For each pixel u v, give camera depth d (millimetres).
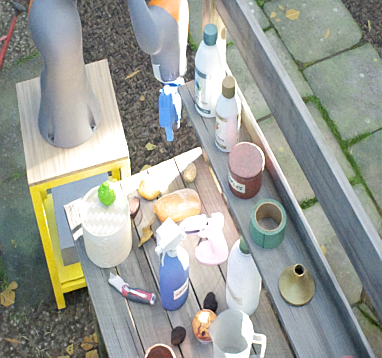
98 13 3948
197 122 1980
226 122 1848
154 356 1939
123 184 2306
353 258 1494
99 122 2573
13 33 3874
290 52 3782
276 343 2010
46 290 3034
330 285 1673
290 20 3912
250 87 3649
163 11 2007
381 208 3251
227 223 2225
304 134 1578
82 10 3966
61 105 2430
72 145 2513
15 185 3328
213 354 1994
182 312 2064
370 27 3881
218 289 2103
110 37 3850
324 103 3591
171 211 2198
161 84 3665
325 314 1668
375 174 3354
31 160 2491
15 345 2899
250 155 1816
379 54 3778
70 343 2907
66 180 2487
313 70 3712
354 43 3818
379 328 2932
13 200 3283
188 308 2071
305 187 3316
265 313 2061
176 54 2054
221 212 2247
